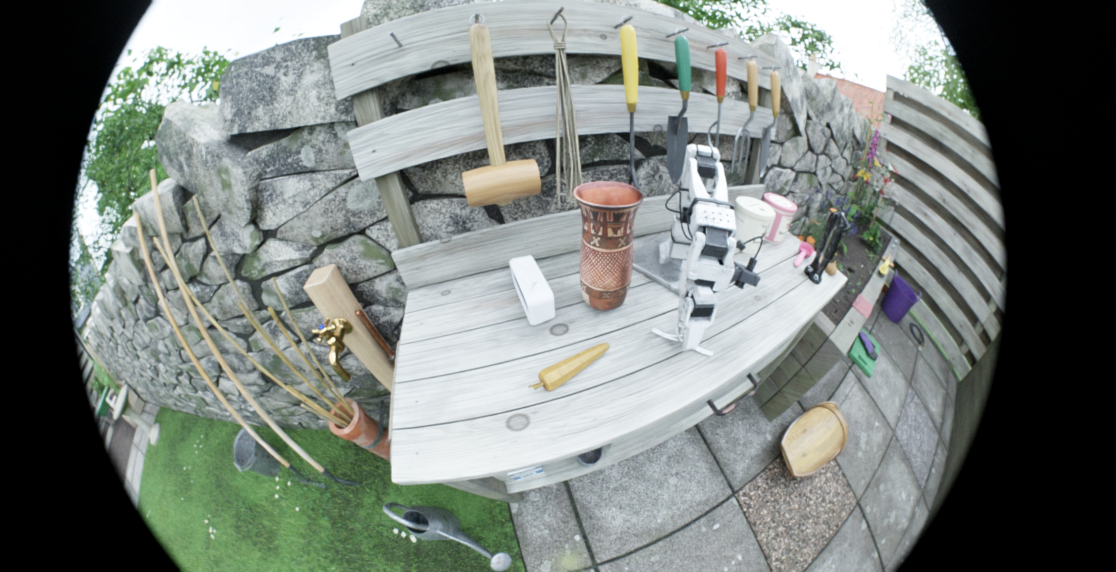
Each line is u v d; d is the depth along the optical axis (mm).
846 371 761
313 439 873
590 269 387
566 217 540
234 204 312
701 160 313
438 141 389
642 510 652
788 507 427
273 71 224
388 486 757
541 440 284
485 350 406
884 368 602
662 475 748
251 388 649
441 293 528
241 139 282
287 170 353
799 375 635
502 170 391
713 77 436
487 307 485
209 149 217
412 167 452
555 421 304
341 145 377
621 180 585
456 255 525
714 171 307
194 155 195
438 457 267
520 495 733
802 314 354
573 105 370
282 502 521
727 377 306
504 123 401
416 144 381
